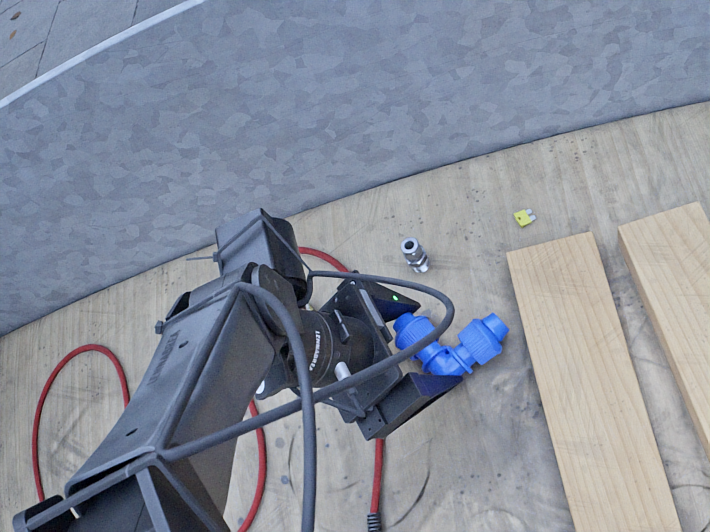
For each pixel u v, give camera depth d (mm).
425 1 524
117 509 224
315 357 487
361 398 557
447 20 553
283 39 505
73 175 532
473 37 583
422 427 654
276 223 492
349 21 515
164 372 307
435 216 726
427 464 643
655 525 586
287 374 458
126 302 704
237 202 679
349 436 652
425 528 624
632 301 692
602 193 732
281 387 461
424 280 702
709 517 625
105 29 1554
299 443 650
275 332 403
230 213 691
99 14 1583
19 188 508
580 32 617
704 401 620
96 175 548
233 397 311
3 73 1543
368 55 560
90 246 635
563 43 625
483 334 638
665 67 700
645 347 677
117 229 632
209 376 294
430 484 637
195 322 346
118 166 552
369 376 282
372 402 554
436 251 713
